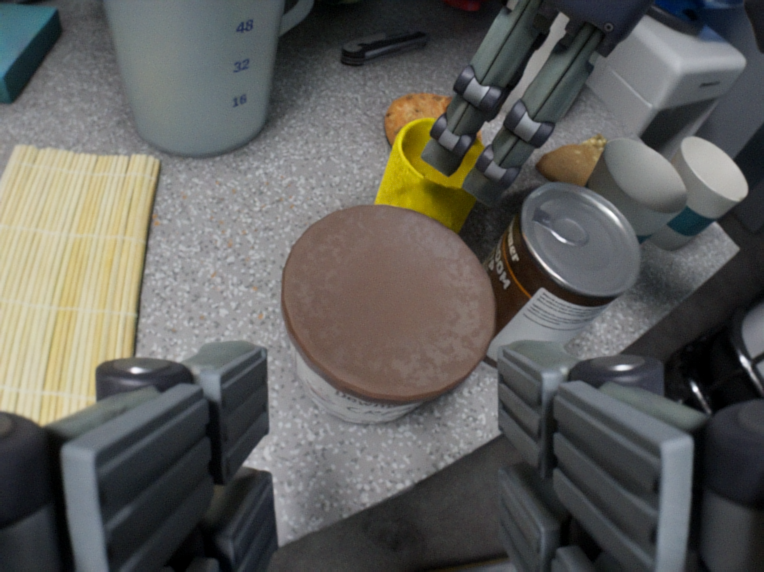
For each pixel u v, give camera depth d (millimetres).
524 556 64
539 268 222
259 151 355
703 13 993
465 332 209
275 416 219
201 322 242
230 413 63
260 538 64
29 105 298
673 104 691
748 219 2098
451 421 248
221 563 52
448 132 234
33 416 158
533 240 233
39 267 215
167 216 284
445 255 239
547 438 65
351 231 231
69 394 174
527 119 207
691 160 425
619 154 372
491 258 267
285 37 478
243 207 312
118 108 333
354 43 487
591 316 234
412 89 481
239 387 67
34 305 198
